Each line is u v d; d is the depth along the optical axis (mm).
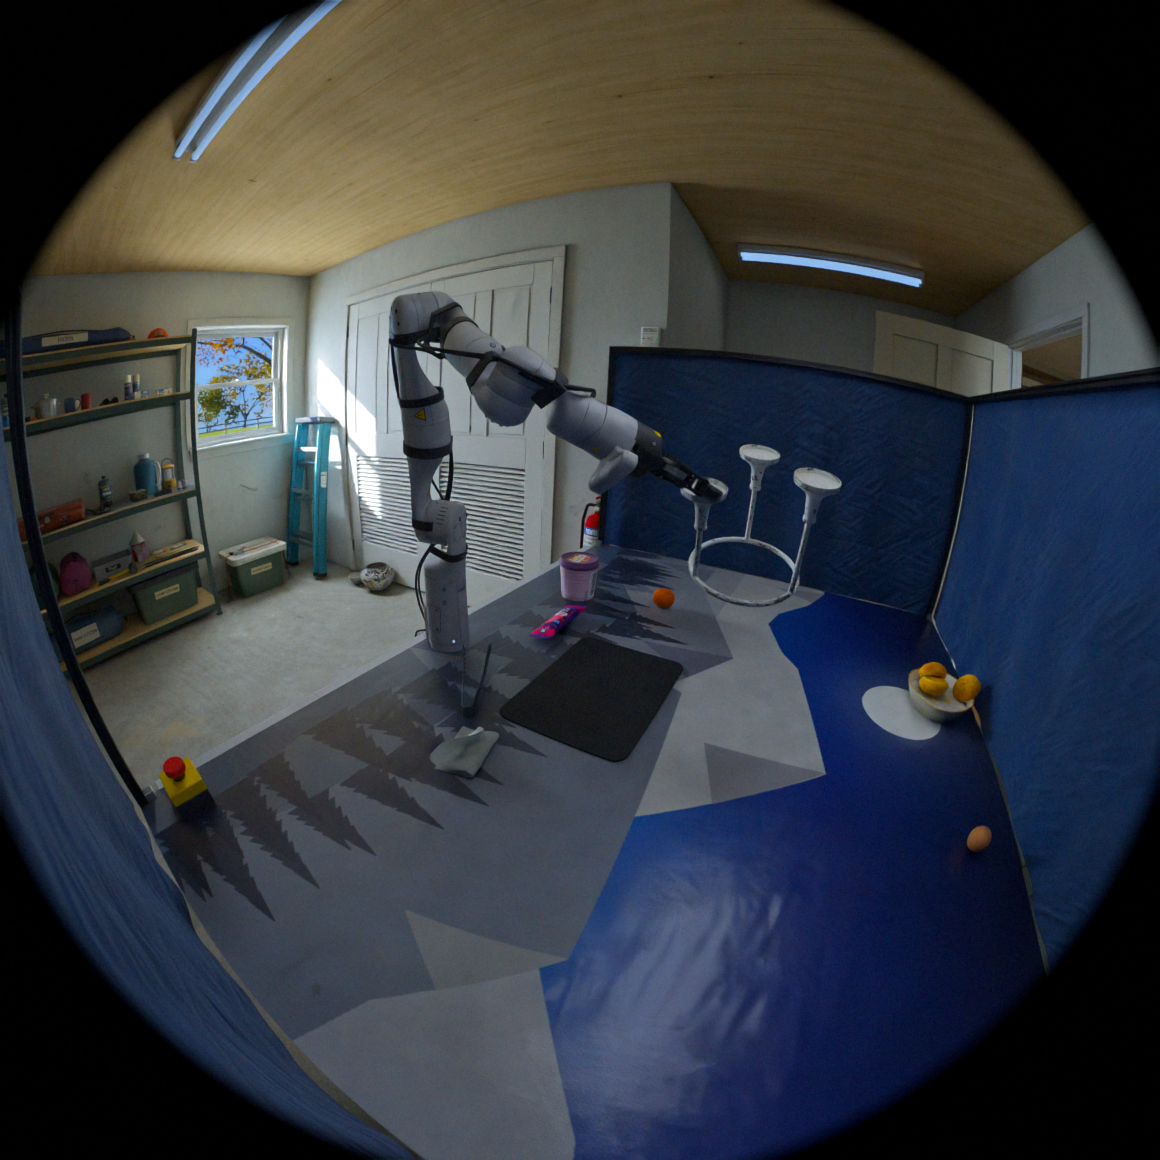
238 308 2320
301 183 1283
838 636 1129
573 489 2298
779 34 478
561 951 384
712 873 488
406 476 2811
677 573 1539
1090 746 305
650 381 1536
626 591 1372
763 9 407
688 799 620
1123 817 193
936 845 452
